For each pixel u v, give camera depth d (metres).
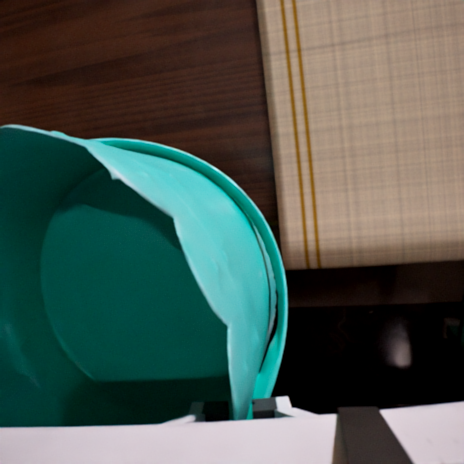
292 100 0.342
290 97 0.342
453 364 1.057
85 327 0.307
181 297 0.282
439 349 1.061
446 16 0.304
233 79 0.352
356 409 0.130
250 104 0.352
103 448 0.118
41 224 0.298
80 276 0.302
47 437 0.127
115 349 0.302
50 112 0.399
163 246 0.281
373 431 0.103
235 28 0.345
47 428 0.135
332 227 0.346
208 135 0.365
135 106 0.377
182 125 0.369
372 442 0.094
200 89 0.360
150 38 0.364
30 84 0.400
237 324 0.165
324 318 1.125
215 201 0.219
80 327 0.309
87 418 0.281
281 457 0.106
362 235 0.341
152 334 0.292
